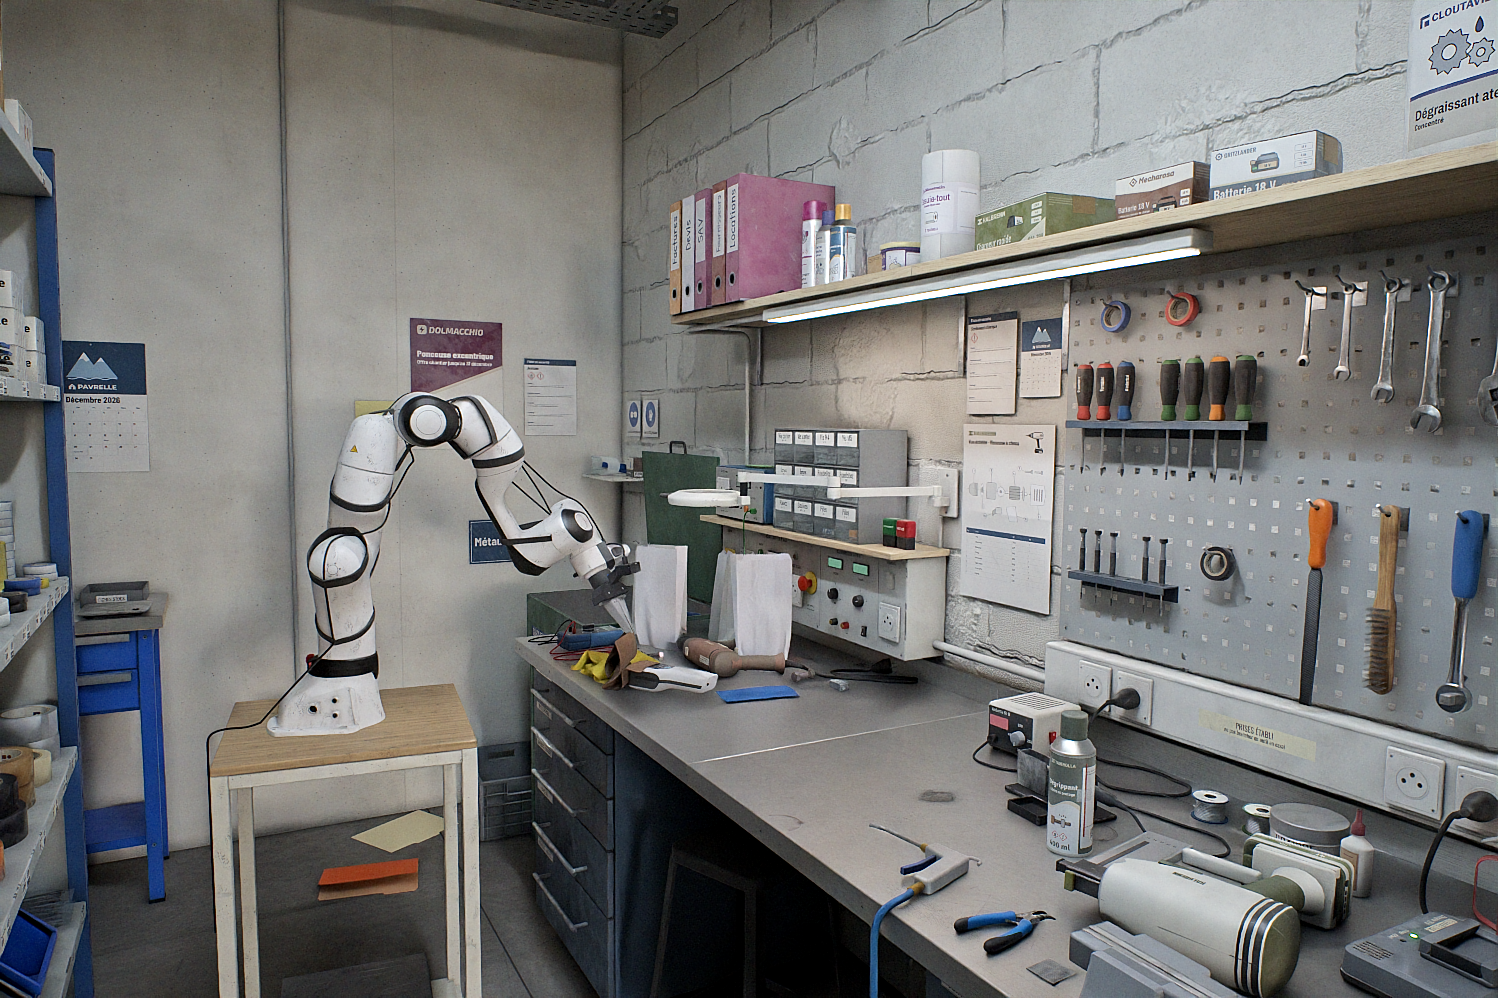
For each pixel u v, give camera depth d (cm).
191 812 337.5
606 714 211.6
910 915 122.1
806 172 274.3
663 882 235.4
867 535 232.2
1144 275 176.4
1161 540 169.3
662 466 345.4
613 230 395.4
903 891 128.4
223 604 337.7
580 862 245.3
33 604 171.0
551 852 267.0
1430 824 131.6
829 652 262.2
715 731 194.3
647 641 267.9
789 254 256.1
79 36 305.8
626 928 231.6
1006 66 204.9
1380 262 138.6
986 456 212.9
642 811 231.3
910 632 222.2
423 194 359.3
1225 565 158.5
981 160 212.5
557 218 384.0
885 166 242.5
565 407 390.8
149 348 321.5
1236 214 132.3
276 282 338.2
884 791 163.4
